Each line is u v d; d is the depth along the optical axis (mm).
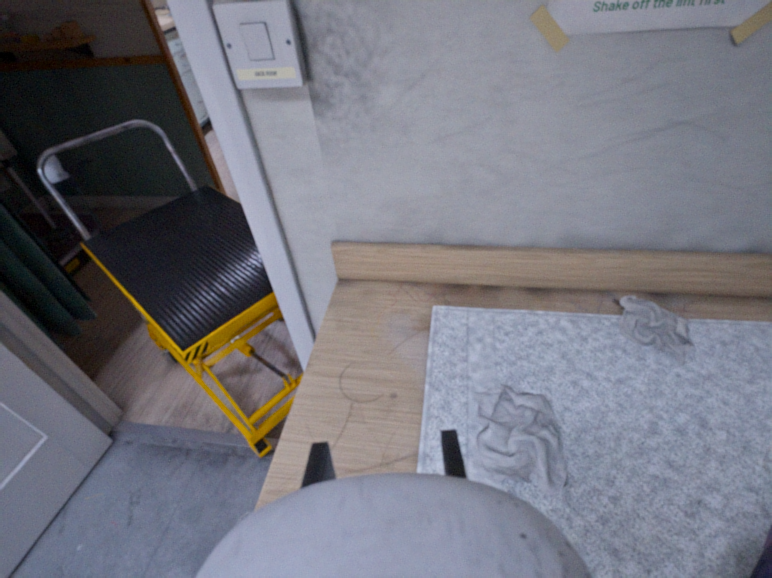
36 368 1215
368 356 576
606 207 558
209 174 2453
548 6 414
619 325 566
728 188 515
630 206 551
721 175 505
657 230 570
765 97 441
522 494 422
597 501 412
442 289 665
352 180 589
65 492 1302
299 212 643
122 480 1354
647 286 617
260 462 1362
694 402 481
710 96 448
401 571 54
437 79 479
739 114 456
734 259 563
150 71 2075
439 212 604
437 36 449
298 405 527
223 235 1241
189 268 1130
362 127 533
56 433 1250
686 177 513
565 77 457
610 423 471
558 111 483
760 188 508
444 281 673
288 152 574
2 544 1138
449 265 648
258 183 601
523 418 478
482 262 633
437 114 506
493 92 479
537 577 57
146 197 2640
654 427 463
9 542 1156
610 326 575
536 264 620
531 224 594
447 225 617
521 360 545
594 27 420
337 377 554
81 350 1806
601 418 476
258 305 1006
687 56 427
